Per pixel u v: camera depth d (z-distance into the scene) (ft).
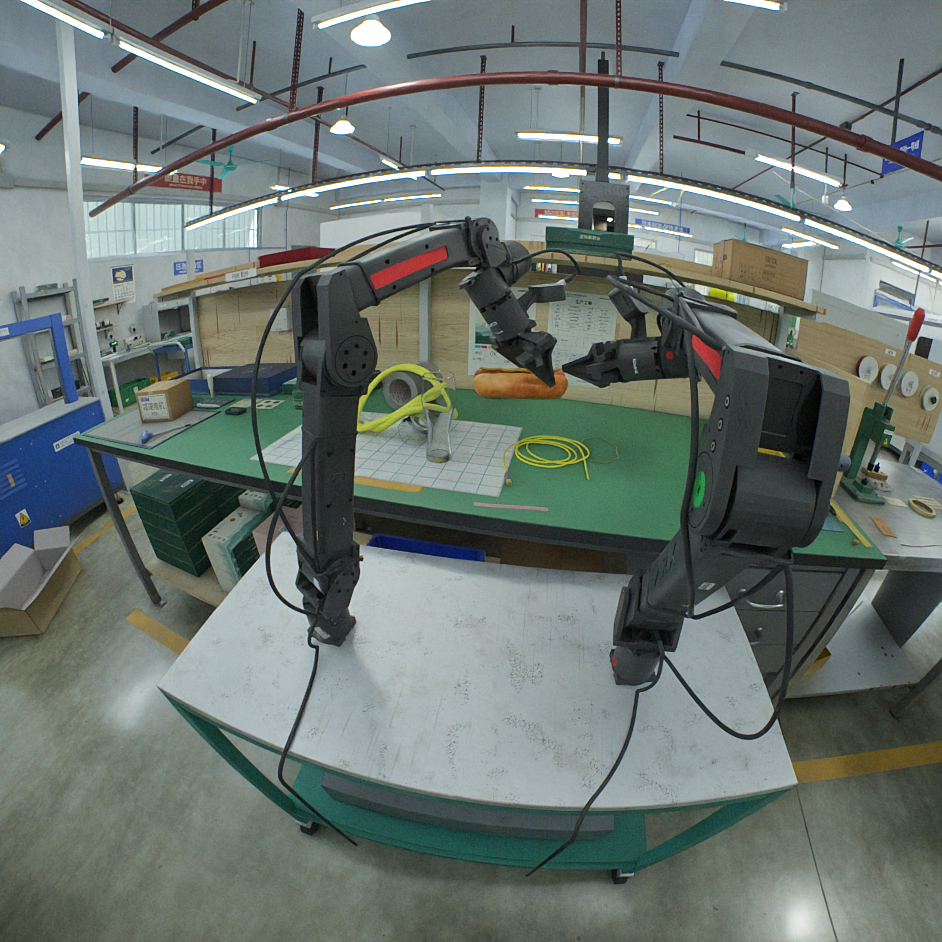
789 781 0.908
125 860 1.507
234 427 3.256
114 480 6.192
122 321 11.235
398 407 3.633
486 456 2.828
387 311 4.164
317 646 1.519
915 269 11.776
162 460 2.656
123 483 6.456
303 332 1.307
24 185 5.532
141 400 3.285
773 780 0.933
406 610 1.836
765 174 13.387
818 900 1.403
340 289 1.094
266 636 1.583
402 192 23.485
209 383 4.069
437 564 2.158
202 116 7.574
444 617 1.811
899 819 1.700
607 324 3.746
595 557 4.007
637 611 1.317
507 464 2.726
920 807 1.707
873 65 4.070
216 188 13.745
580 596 1.957
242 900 1.570
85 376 9.685
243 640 1.535
